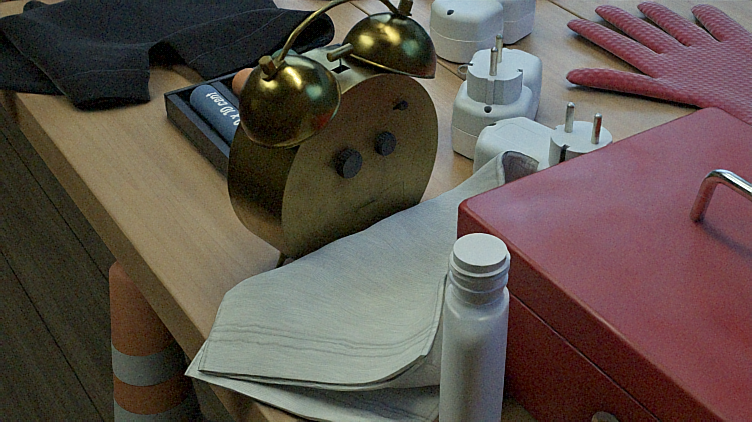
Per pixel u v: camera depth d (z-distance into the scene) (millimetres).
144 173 735
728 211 542
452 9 843
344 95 573
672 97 802
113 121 790
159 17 906
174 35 843
